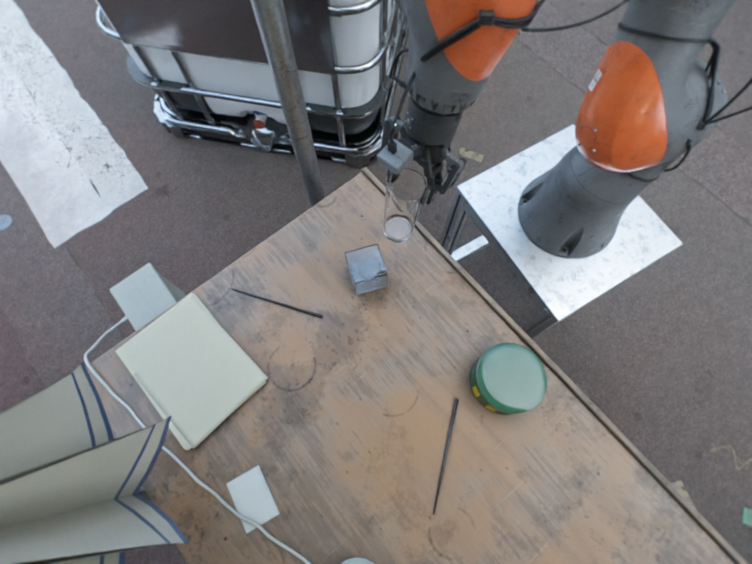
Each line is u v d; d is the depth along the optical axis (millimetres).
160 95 1773
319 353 956
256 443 895
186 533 841
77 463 545
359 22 1299
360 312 987
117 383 940
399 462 878
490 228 1076
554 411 907
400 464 877
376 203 1082
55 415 620
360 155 1829
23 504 510
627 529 832
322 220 1068
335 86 1489
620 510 843
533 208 1029
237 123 1880
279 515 849
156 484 871
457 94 522
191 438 890
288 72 793
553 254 1047
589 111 712
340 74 1467
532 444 886
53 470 514
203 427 897
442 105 537
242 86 1615
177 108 1917
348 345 961
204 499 861
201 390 922
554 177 951
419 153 619
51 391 618
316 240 1049
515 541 828
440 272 1017
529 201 1046
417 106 569
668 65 621
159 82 1669
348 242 1046
